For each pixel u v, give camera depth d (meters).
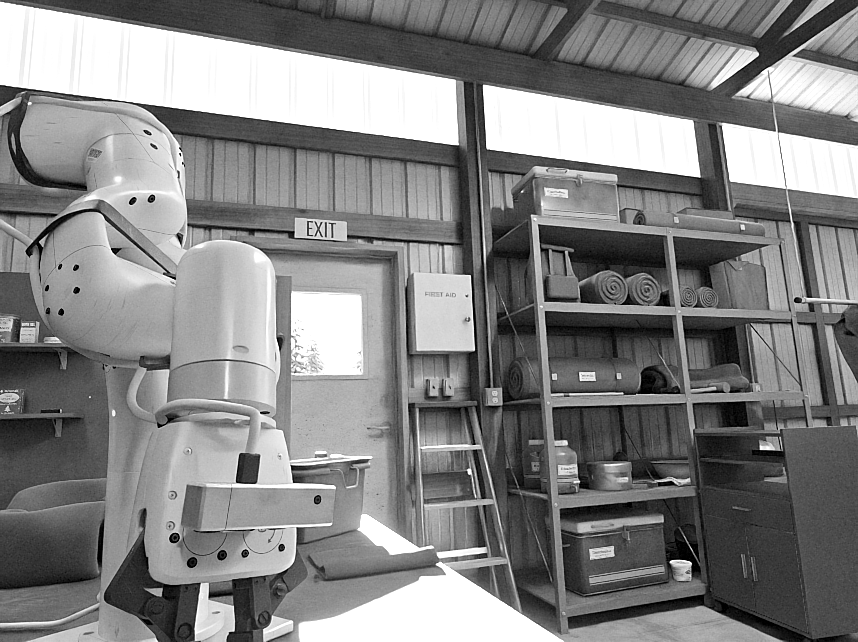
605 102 3.901
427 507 2.901
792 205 4.577
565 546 2.928
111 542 0.515
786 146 4.735
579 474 3.528
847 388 4.573
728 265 3.555
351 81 3.544
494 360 3.324
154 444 0.368
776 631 2.597
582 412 3.661
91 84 3.046
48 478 2.617
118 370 0.532
